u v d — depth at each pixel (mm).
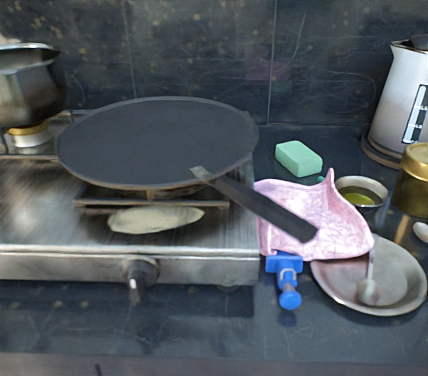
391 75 697
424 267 508
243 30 782
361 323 436
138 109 612
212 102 628
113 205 488
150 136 529
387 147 724
